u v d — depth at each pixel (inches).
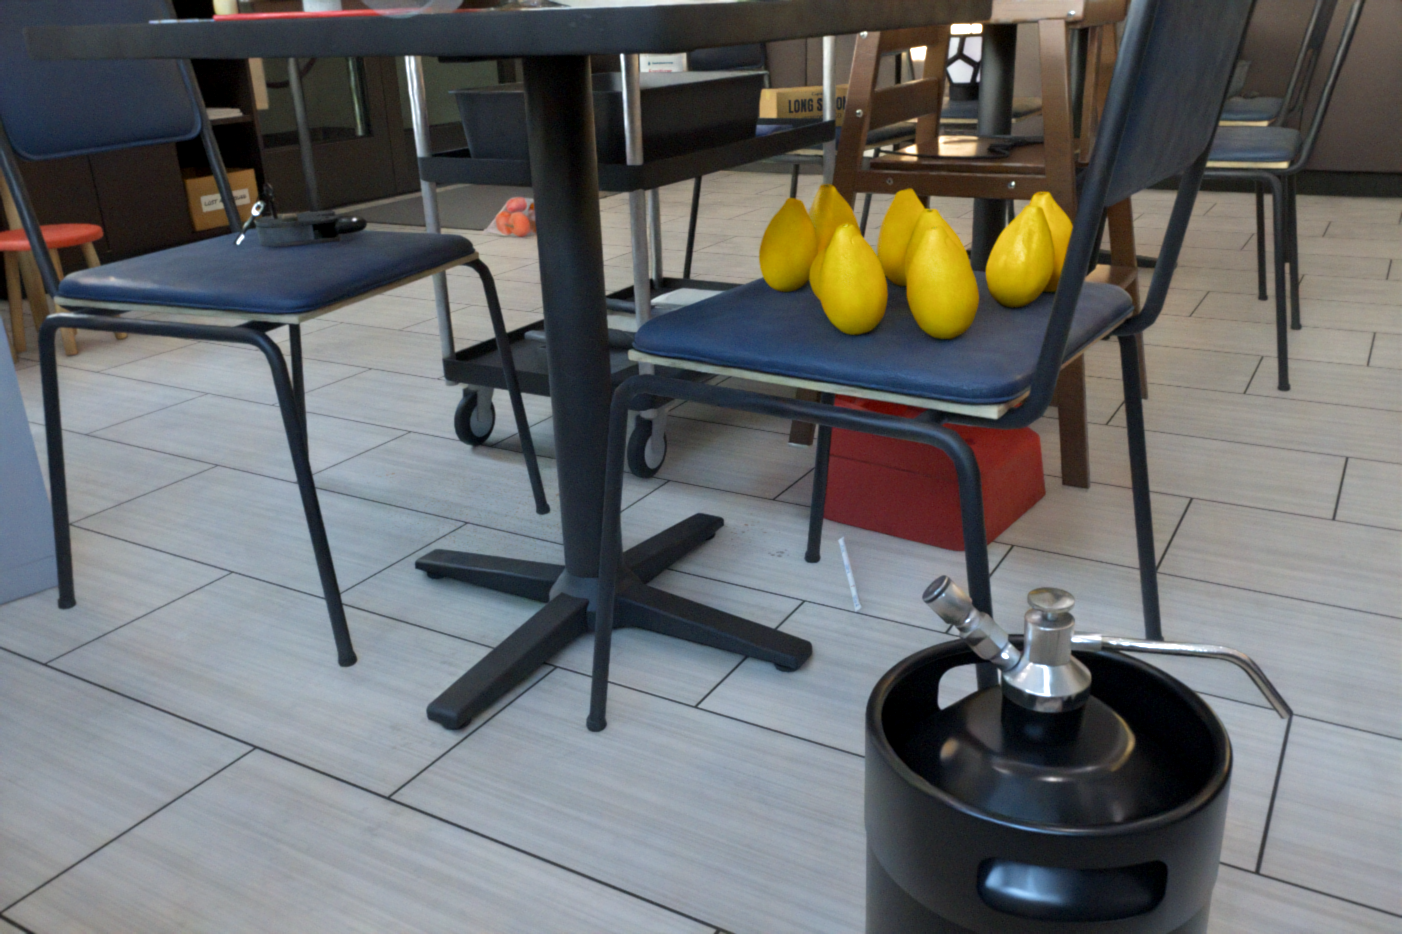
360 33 37.50
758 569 66.16
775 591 63.61
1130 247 85.99
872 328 43.11
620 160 73.90
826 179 94.64
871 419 39.77
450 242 65.12
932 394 39.53
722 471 80.25
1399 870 42.16
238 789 48.96
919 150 81.15
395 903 42.33
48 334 58.92
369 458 85.09
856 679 55.10
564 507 58.52
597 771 49.17
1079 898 25.09
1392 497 72.29
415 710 54.00
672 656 57.64
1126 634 58.08
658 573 64.62
